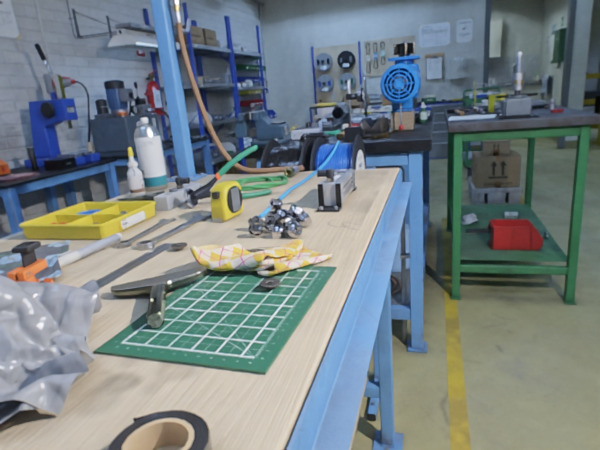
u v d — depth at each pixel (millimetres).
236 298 532
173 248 725
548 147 7026
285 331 449
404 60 2157
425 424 1577
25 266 588
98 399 375
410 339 2104
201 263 607
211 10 5753
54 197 3275
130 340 458
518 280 2611
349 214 857
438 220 3855
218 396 365
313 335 443
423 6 6769
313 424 362
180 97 1331
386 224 894
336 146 1527
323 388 394
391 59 2146
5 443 334
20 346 397
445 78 6967
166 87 1318
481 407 1636
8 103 3037
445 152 6819
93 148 3376
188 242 771
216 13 5883
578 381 1731
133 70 4276
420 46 6931
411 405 1675
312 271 593
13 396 336
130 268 668
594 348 1925
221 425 332
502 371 1824
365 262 628
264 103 6285
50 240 856
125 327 486
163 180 1263
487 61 6743
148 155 1228
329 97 7470
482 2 6558
